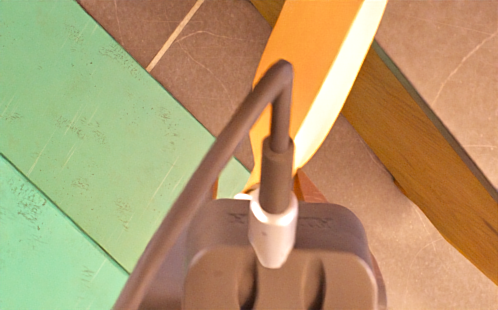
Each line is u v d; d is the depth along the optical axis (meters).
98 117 1.665
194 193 0.266
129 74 1.663
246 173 1.697
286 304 0.301
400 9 0.783
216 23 1.682
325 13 0.469
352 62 0.476
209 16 1.680
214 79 1.690
